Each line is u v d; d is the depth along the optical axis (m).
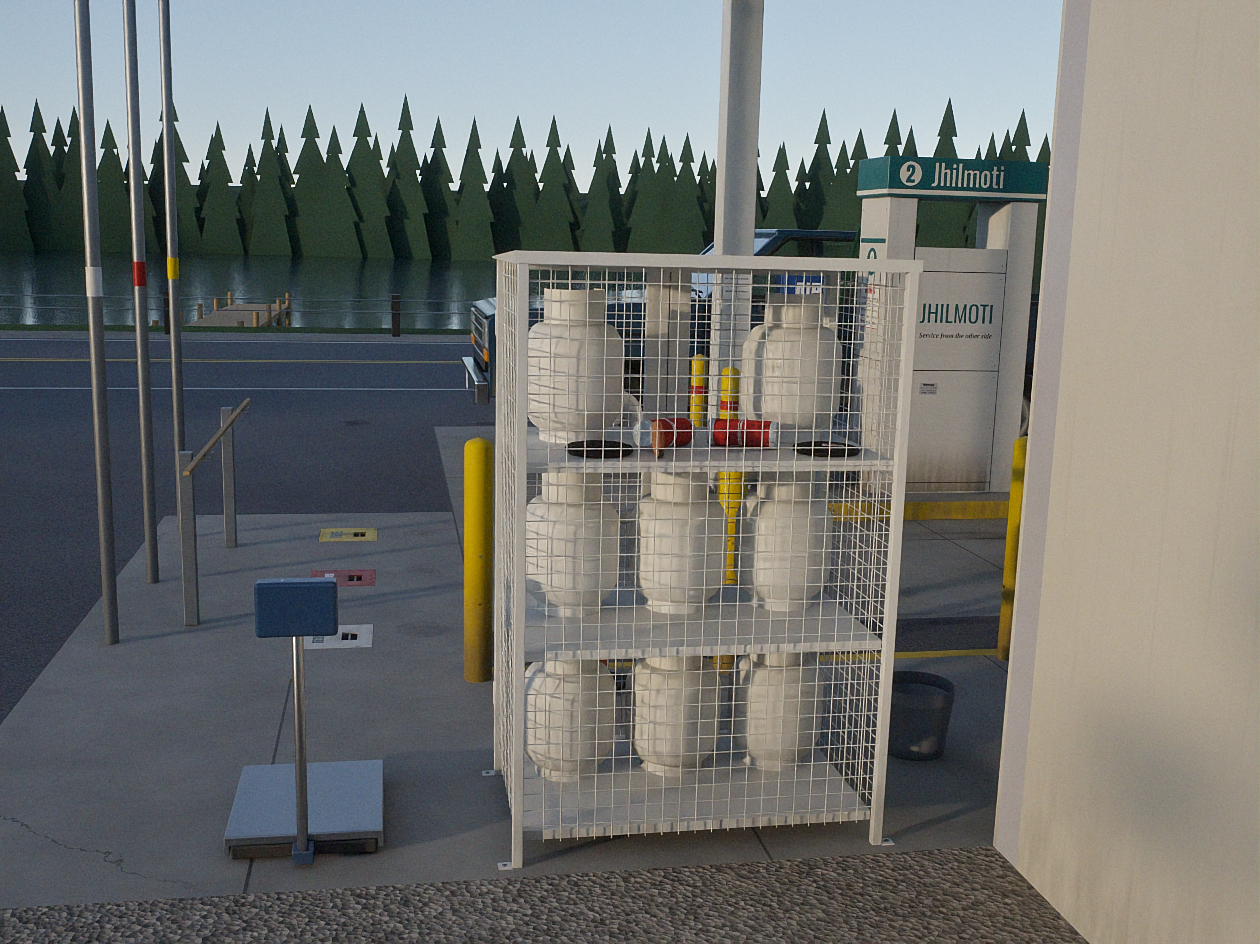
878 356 8.568
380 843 3.729
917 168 8.318
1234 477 2.756
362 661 5.413
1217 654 2.818
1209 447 2.840
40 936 3.250
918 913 3.481
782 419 3.907
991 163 8.403
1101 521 3.280
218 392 14.123
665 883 3.612
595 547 3.858
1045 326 3.553
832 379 3.915
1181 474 2.943
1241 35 2.715
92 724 4.647
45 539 7.354
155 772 4.254
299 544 7.396
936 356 8.615
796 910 3.483
